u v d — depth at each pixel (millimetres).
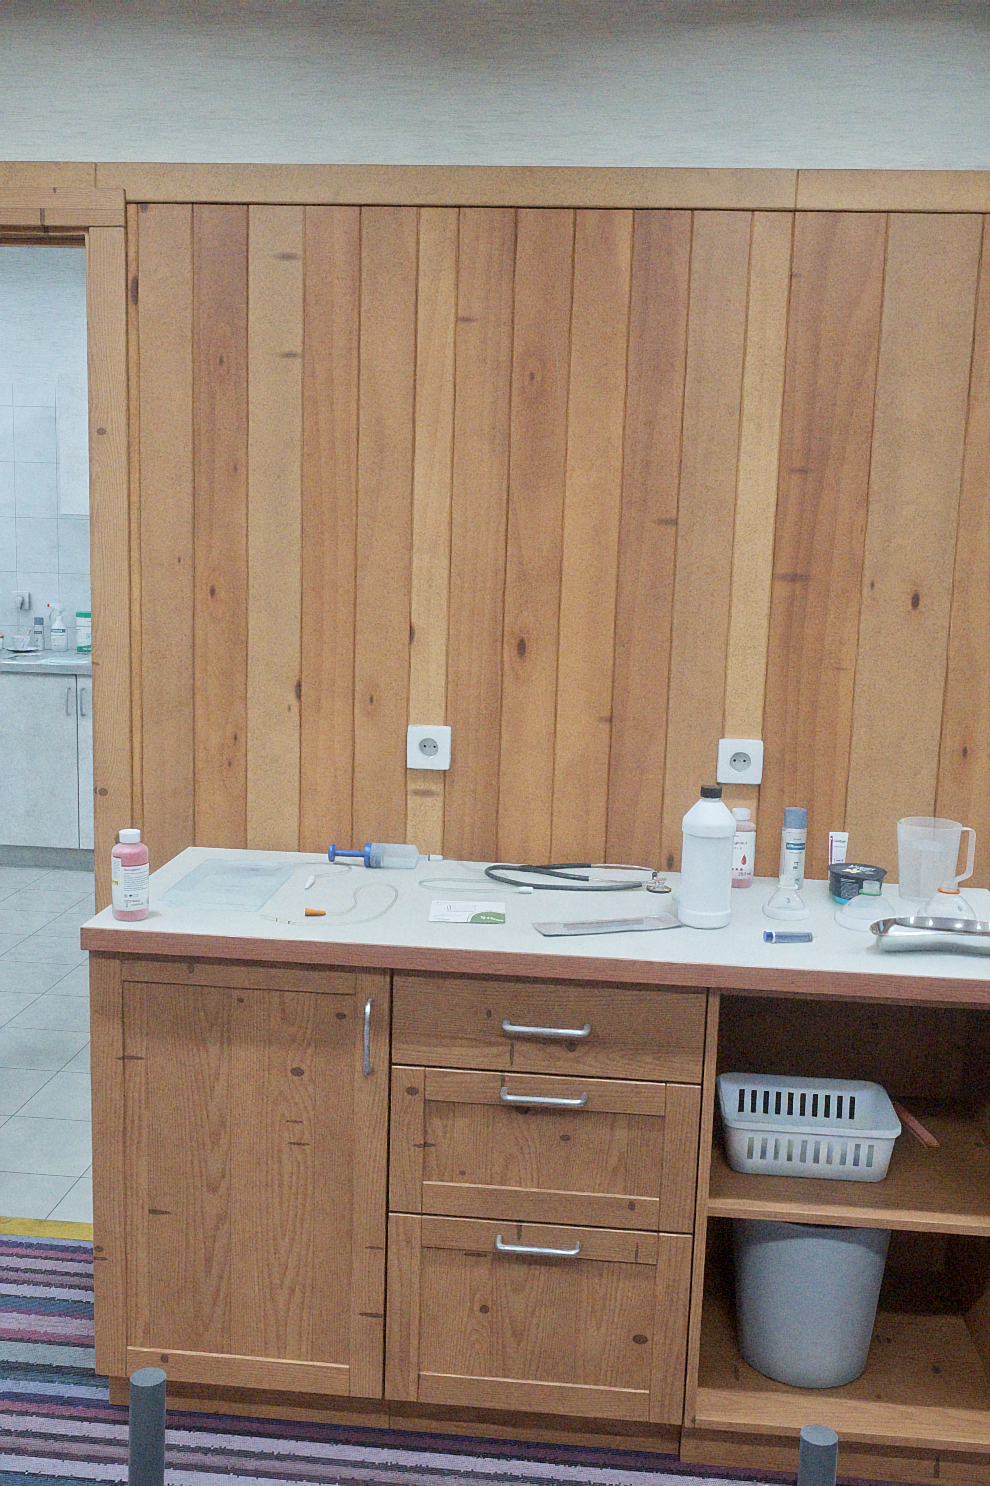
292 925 2290
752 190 2531
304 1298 2346
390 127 2580
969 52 2470
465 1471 2337
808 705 2672
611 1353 2311
